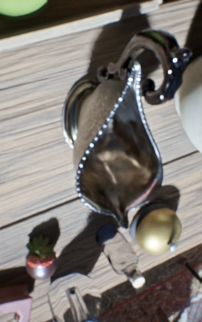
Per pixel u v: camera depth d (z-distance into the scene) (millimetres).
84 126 291
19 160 338
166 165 439
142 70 353
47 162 354
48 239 392
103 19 270
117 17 275
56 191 377
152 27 335
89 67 325
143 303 2223
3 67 290
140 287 2120
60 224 403
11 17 271
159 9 330
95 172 330
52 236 406
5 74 293
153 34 198
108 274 491
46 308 464
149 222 434
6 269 398
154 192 299
